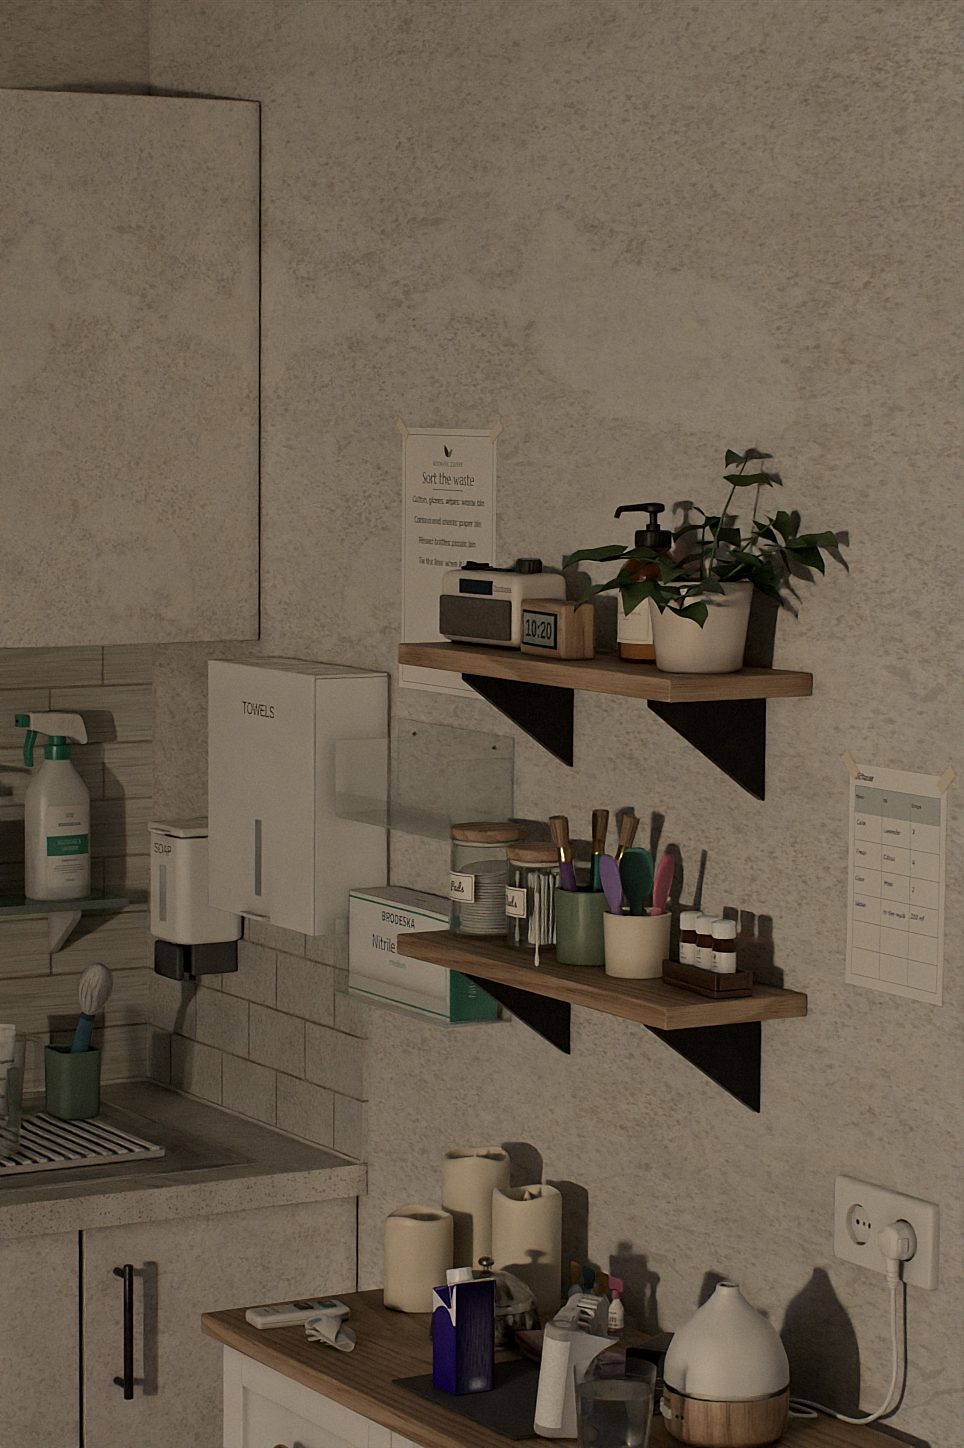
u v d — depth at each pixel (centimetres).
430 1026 411.5
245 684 424.9
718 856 359.5
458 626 376.9
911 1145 334.1
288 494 436.1
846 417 338.0
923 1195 332.9
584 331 376.9
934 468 326.8
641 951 354.1
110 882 470.9
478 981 378.7
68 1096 440.8
